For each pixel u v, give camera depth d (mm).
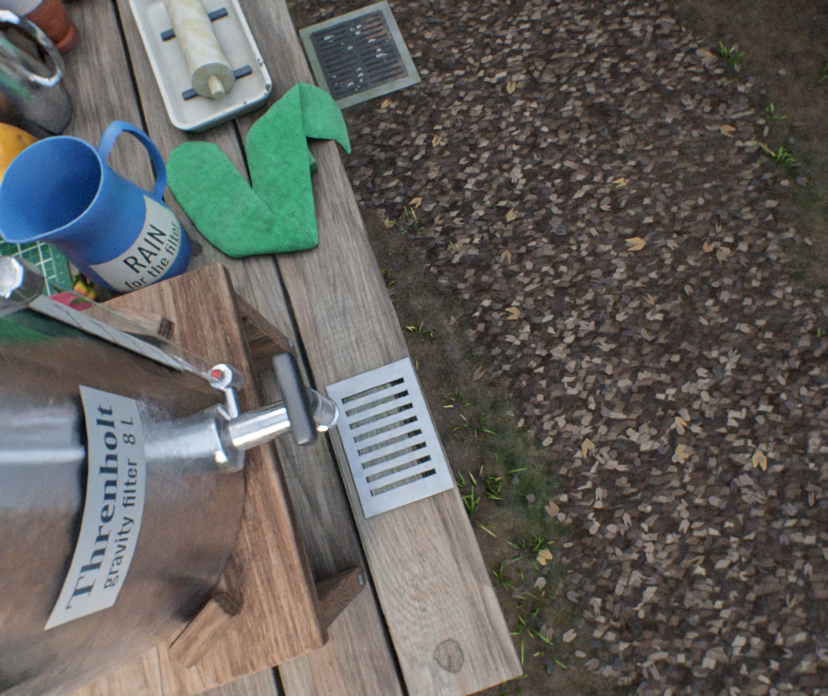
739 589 1244
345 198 685
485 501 1339
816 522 1267
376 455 597
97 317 412
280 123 672
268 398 628
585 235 1491
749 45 1605
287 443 613
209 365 395
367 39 1716
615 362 1400
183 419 301
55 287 623
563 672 1232
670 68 1607
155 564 261
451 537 573
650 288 1441
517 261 1490
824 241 1436
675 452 1329
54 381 205
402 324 1472
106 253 563
